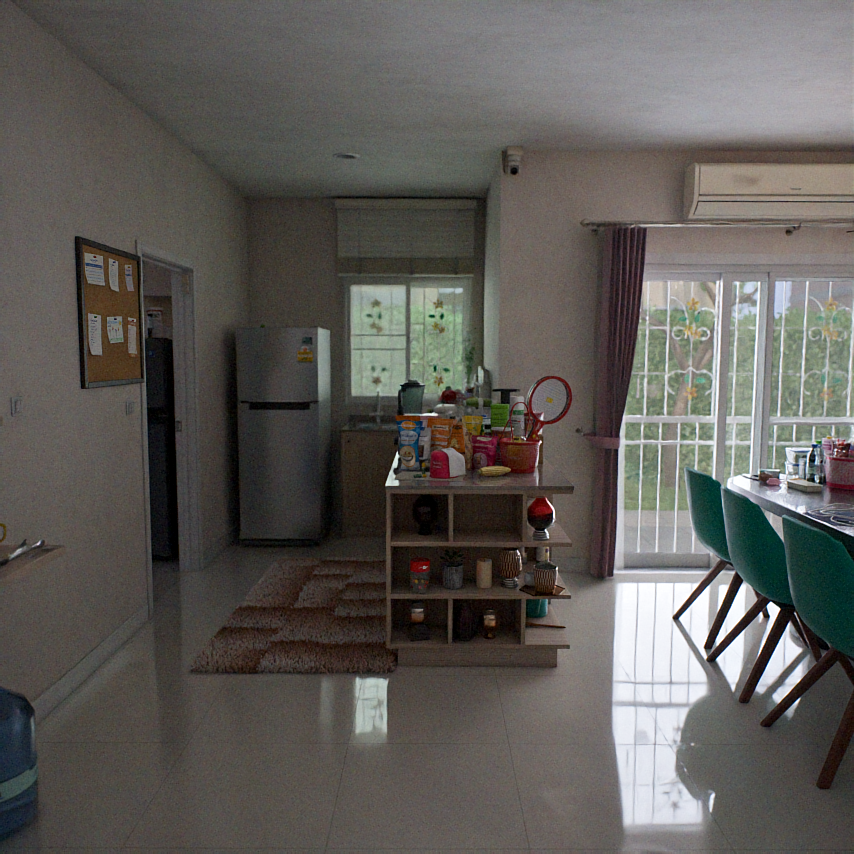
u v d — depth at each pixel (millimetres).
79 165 3300
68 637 3216
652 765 2674
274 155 4910
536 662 3510
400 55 3249
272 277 6328
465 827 2321
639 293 4648
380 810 2405
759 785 2553
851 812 2404
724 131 4341
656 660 3589
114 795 2481
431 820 2355
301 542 5654
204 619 4115
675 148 4705
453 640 3513
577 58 3274
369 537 5953
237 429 5998
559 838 2270
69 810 2399
